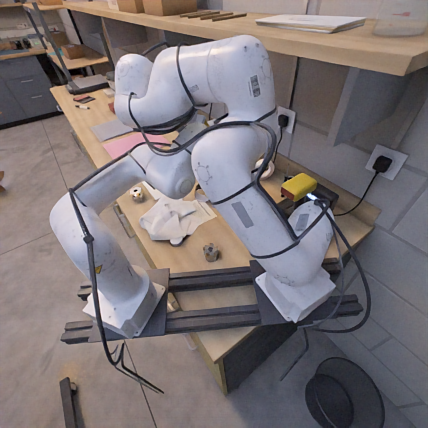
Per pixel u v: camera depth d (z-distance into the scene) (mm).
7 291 1679
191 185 469
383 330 972
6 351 1401
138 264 1778
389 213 726
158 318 557
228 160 281
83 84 1943
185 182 452
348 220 802
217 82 309
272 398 1176
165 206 877
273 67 835
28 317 1536
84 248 376
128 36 1468
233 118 319
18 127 3711
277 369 1259
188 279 633
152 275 640
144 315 538
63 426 1150
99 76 2092
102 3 1669
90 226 398
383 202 726
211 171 288
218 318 556
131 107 388
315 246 348
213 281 625
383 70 349
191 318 566
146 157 479
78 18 1848
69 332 552
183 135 444
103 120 1517
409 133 591
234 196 291
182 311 572
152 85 358
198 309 614
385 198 715
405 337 894
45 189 2515
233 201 297
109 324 488
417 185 629
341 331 415
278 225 305
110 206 2262
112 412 1173
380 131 642
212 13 806
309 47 423
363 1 554
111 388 1241
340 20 490
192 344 1367
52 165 2854
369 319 1009
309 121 813
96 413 1174
